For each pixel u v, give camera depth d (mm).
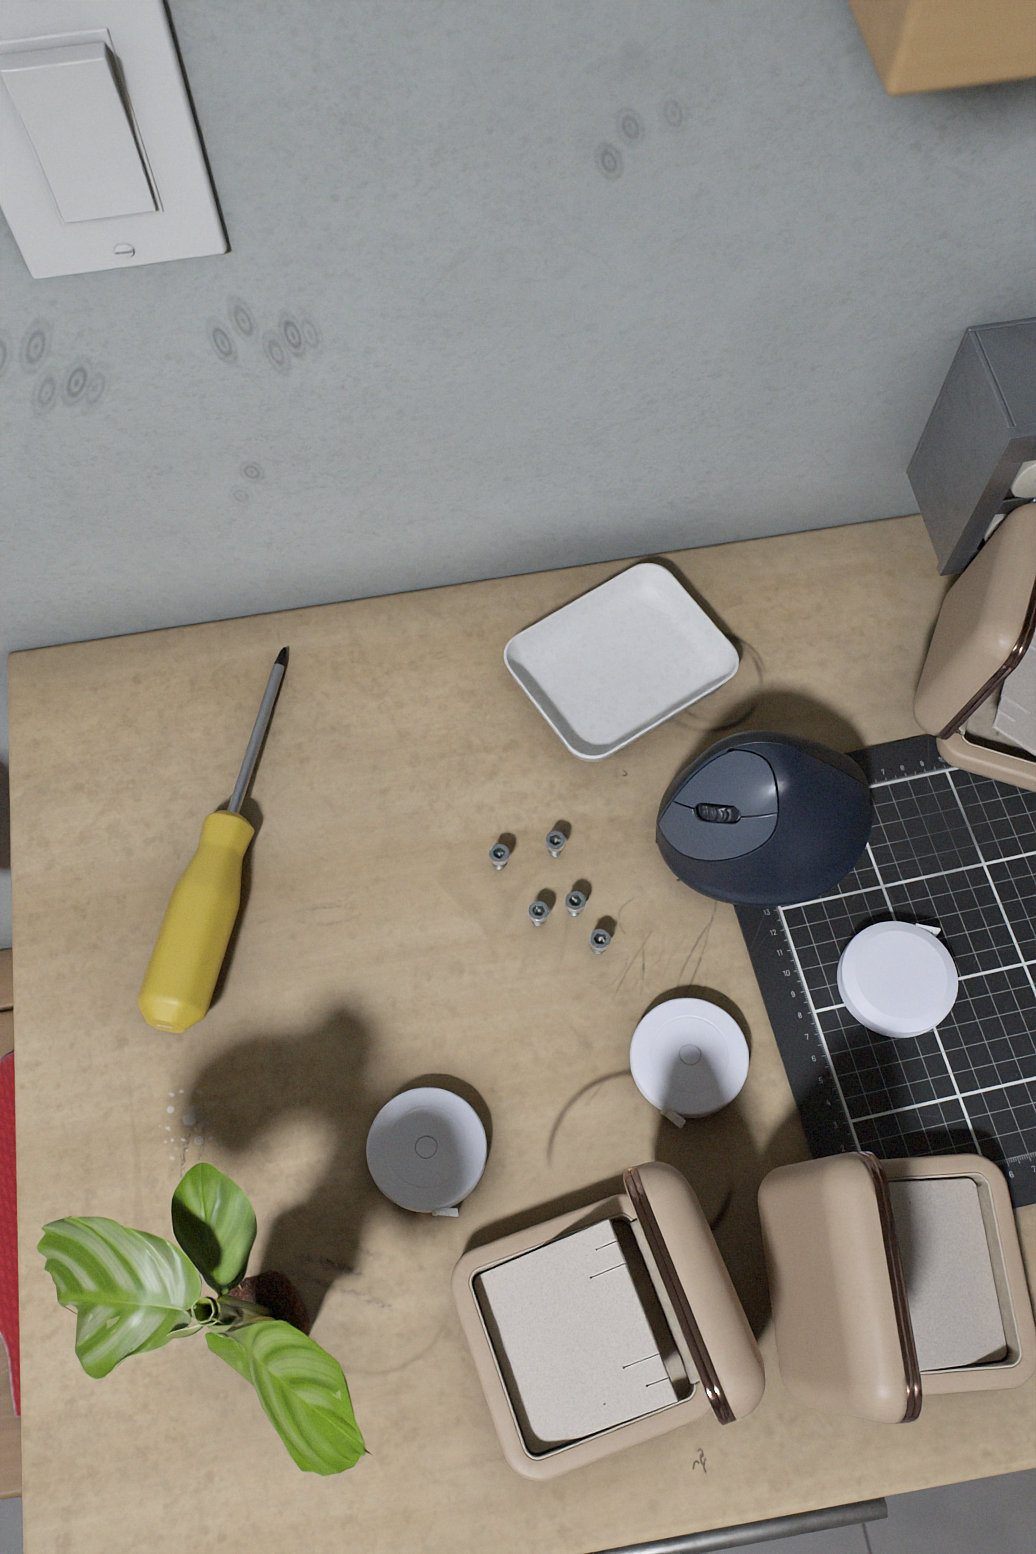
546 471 634
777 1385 545
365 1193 579
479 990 615
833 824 600
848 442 653
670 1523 525
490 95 444
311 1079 600
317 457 597
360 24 414
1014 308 584
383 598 704
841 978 601
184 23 404
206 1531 527
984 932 618
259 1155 586
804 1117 585
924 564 706
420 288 516
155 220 461
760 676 680
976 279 564
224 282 498
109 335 512
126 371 530
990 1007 604
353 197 472
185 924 599
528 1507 528
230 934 614
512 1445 521
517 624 695
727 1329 456
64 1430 543
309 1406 421
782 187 501
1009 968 611
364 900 634
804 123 476
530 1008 611
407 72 432
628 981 616
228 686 683
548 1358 536
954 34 217
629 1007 610
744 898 615
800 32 442
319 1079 600
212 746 670
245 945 626
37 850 648
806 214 515
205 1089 599
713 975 616
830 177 500
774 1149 583
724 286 543
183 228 466
